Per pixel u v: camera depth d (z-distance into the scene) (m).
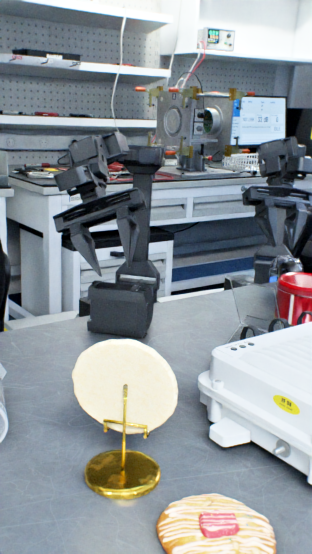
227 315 1.077
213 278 3.868
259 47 4.176
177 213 3.067
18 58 2.998
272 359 0.643
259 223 1.234
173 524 0.525
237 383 0.664
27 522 0.541
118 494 0.570
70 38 3.381
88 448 0.651
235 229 4.392
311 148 4.164
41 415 0.715
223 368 0.680
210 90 4.005
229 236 4.375
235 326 1.025
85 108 3.525
